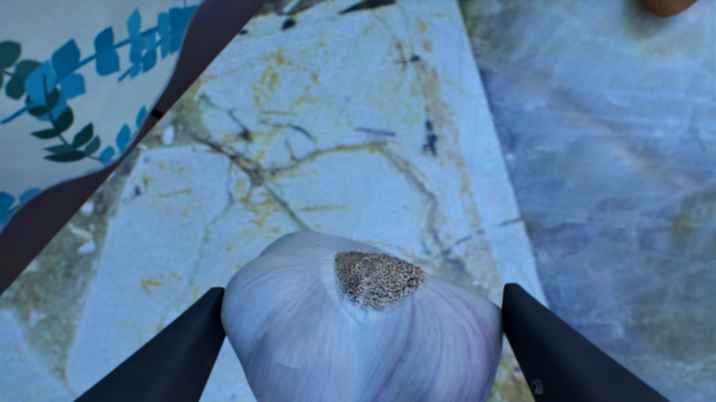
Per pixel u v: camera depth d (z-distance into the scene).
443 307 0.116
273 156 0.323
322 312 0.112
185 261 0.318
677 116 0.303
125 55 0.287
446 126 0.315
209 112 0.331
